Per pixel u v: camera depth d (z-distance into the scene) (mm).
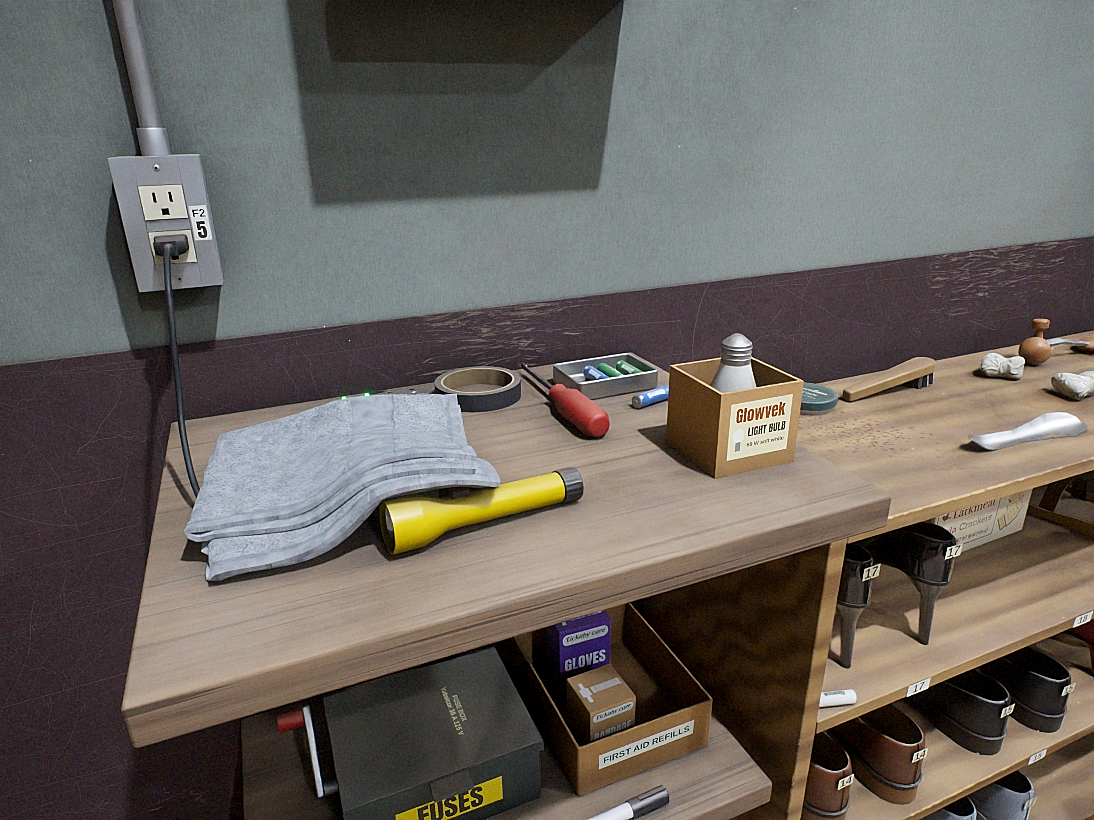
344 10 662
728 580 826
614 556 485
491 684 804
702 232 898
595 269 856
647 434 672
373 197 728
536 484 531
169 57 622
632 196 842
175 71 627
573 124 784
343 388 780
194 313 700
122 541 744
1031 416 899
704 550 494
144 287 634
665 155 841
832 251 992
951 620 900
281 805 760
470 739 732
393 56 691
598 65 773
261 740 841
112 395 692
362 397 616
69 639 757
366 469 494
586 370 801
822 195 952
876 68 916
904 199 1011
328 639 412
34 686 759
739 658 831
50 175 617
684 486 575
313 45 661
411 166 733
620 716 784
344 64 677
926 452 809
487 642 446
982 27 961
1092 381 940
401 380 804
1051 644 1198
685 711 784
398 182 733
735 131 867
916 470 768
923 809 920
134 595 768
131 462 720
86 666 774
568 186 807
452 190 757
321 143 692
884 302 1059
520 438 669
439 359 813
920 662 832
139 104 607
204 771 877
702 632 900
